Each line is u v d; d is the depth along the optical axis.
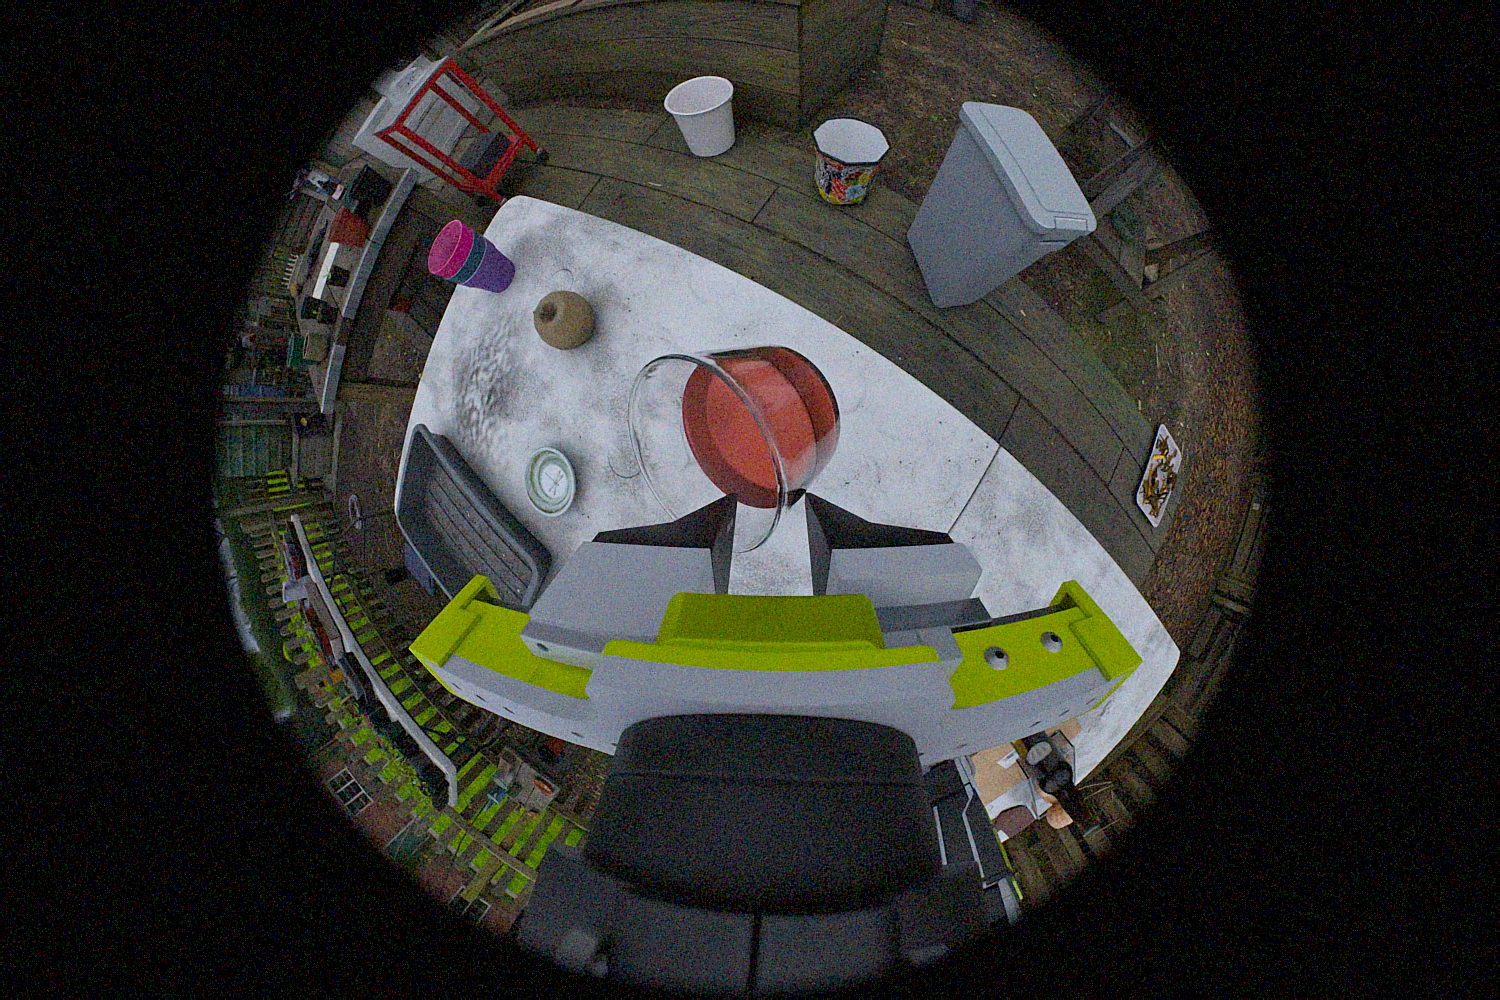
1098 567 0.300
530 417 0.400
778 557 0.366
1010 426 0.958
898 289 0.980
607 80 0.904
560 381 0.389
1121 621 0.292
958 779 0.211
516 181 1.160
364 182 0.287
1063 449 0.923
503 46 0.594
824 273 1.014
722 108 0.779
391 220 0.411
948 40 0.709
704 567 0.071
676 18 0.503
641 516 0.386
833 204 0.979
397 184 0.370
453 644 0.054
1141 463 0.842
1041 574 0.317
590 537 0.400
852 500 0.349
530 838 0.969
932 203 0.710
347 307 0.425
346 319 0.438
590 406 0.385
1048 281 0.865
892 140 0.898
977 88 0.761
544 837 1.715
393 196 0.373
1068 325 0.871
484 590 0.077
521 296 0.390
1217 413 0.662
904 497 0.340
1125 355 0.819
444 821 2.646
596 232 0.365
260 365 1.200
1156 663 0.272
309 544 0.807
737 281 0.346
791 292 1.036
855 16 0.511
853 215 0.974
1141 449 0.837
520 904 0.528
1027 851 0.589
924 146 0.880
